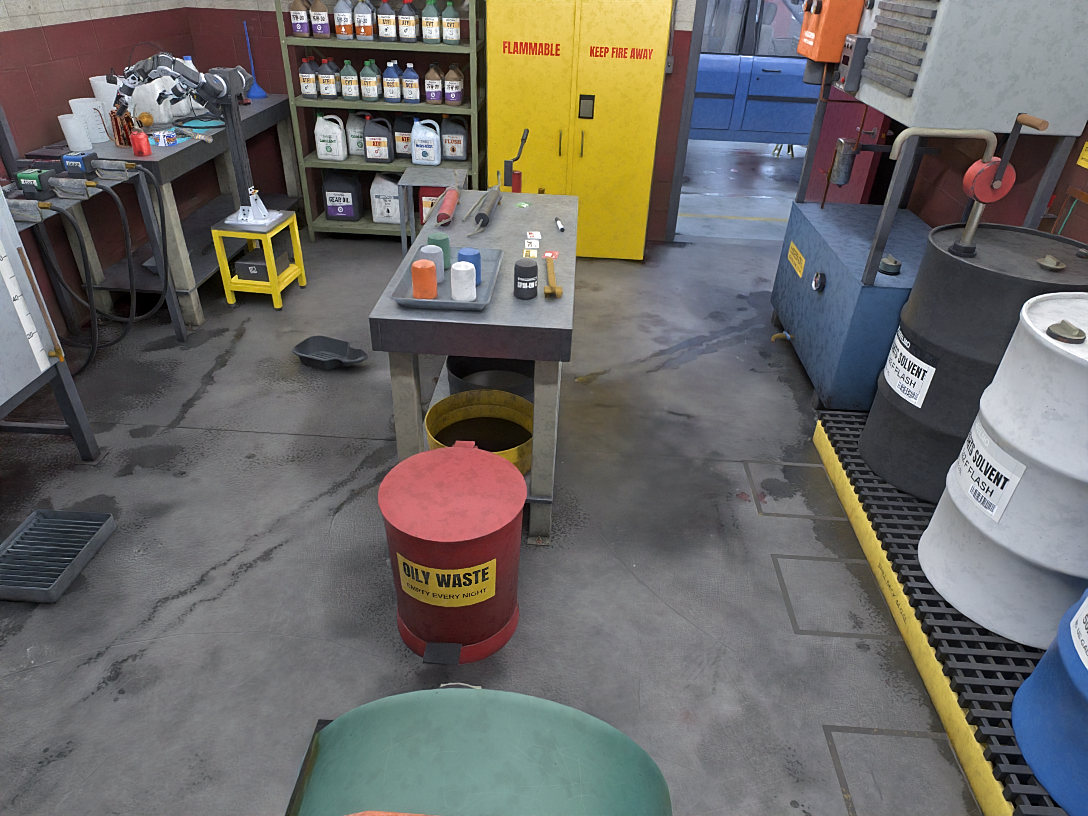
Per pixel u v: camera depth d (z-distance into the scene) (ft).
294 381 11.258
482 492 6.415
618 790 2.981
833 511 9.078
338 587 7.700
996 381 6.570
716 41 24.023
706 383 11.690
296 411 10.544
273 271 12.919
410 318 6.789
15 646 6.914
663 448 10.091
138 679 6.659
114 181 10.199
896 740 6.425
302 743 6.189
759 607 7.685
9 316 7.757
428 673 6.832
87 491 8.865
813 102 19.667
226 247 14.043
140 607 7.371
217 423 10.208
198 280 12.649
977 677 6.492
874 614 7.663
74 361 11.524
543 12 13.613
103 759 6.003
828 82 11.010
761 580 8.021
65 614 7.260
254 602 7.483
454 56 15.477
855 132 13.996
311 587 7.686
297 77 15.873
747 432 10.523
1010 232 8.341
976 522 6.702
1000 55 8.018
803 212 12.291
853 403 10.591
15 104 10.793
